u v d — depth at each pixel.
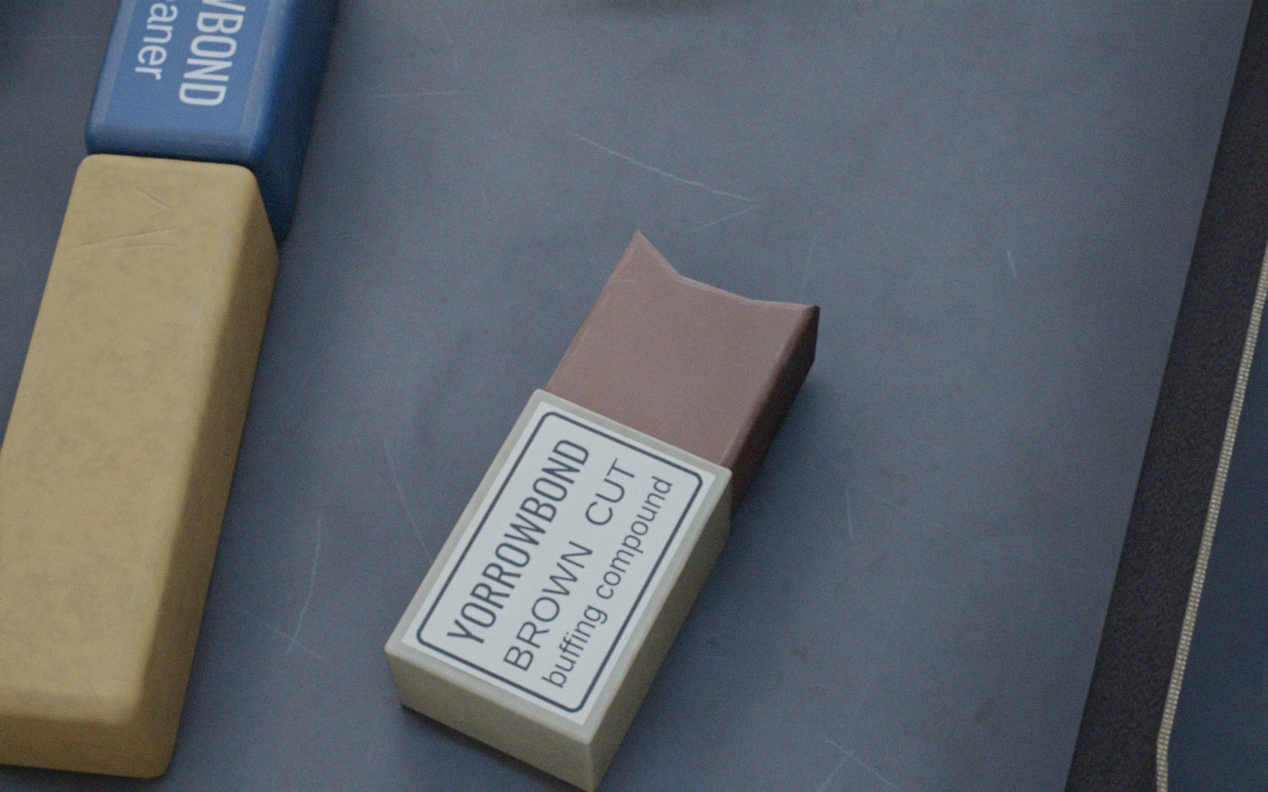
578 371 0.477
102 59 0.556
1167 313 0.516
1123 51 0.551
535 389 0.510
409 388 0.511
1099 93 0.545
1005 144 0.539
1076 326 0.515
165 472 0.457
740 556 0.489
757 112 0.544
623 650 0.447
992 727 0.470
